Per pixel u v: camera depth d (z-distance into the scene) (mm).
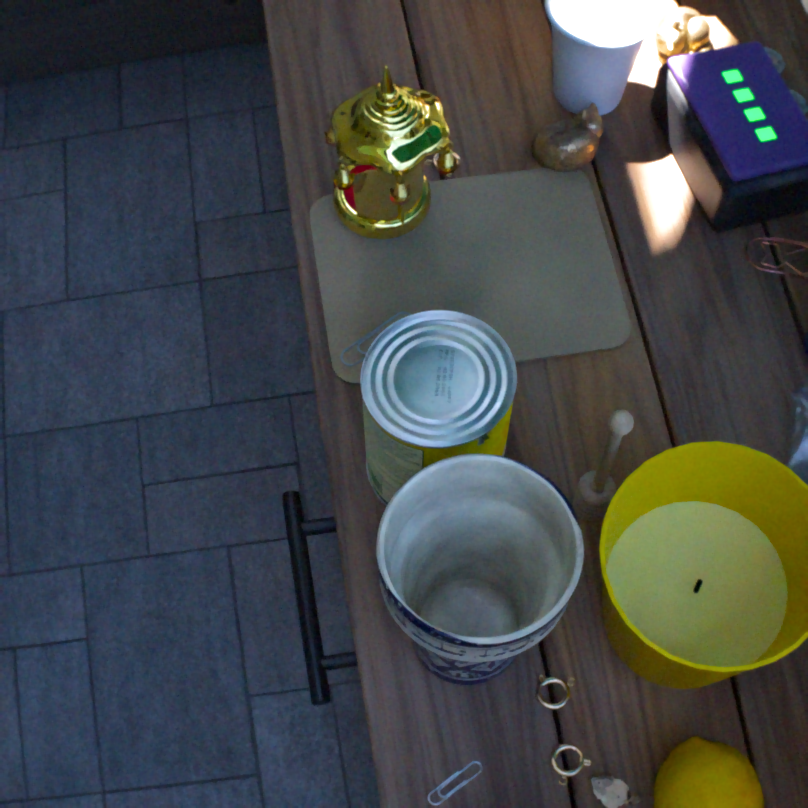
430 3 872
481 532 621
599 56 761
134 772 1413
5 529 1544
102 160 1794
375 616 678
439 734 649
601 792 631
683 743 615
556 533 583
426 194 776
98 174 1783
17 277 1706
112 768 1415
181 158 1795
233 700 1454
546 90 837
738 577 646
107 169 1787
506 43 855
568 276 769
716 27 867
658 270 775
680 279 772
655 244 783
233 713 1447
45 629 1488
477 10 869
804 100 828
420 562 620
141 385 1634
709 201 773
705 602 641
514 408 732
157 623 1494
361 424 727
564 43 767
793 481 611
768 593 641
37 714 1440
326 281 766
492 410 621
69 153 1800
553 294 763
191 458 1589
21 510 1556
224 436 1603
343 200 773
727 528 657
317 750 1429
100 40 1812
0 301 1689
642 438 725
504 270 770
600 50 756
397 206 755
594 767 641
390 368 631
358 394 736
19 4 1708
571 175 802
